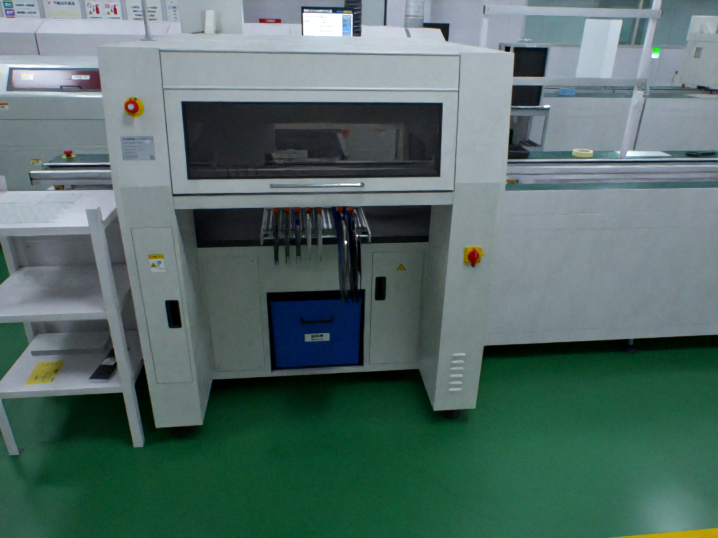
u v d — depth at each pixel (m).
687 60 6.433
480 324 2.121
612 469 2.123
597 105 5.379
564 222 2.468
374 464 2.120
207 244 2.167
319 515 1.899
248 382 2.574
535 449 2.213
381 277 2.318
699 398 2.536
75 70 3.589
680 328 2.805
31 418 2.316
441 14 7.174
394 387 2.563
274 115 2.118
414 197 1.872
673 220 2.530
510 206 2.403
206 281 2.234
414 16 5.308
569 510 1.941
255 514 1.897
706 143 5.687
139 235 1.811
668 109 5.481
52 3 6.607
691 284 2.696
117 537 1.802
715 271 2.680
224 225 2.318
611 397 2.529
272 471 2.077
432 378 2.279
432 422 2.347
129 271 1.860
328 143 3.158
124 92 1.668
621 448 2.228
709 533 1.865
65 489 1.978
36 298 1.990
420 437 2.262
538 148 5.006
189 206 1.793
